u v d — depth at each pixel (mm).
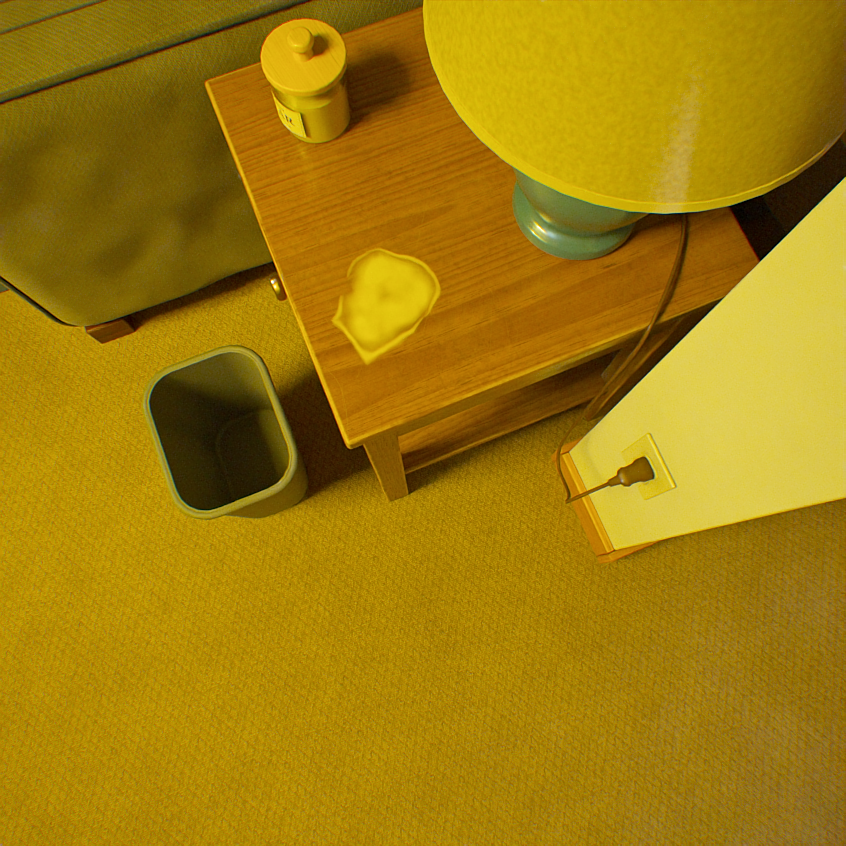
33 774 1163
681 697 1192
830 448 518
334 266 724
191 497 1047
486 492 1273
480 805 1153
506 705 1189
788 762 1168
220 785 1159
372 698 1191
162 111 845
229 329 1345
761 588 1234
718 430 671
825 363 488
